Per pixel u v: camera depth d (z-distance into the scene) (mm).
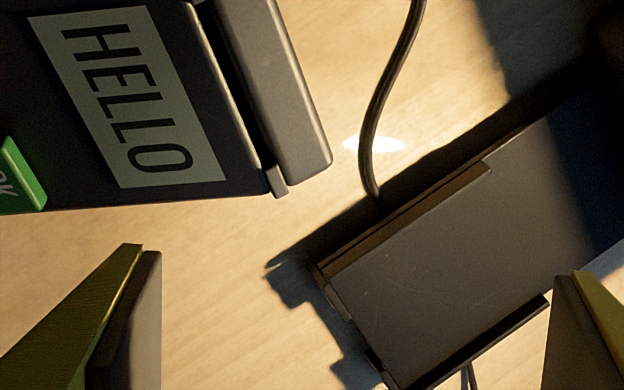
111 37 325
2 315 449
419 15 467
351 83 473
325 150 366
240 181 362
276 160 360
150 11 319
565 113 522
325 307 535
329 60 461
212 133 349
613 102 534
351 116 482
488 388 630
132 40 326
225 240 484
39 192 366
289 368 544
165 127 348
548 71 524
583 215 567
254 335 522
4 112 349
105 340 107
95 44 327
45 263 446
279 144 355
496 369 624
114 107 344
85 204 374
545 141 525
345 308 511
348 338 553
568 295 132
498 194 529
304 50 453
